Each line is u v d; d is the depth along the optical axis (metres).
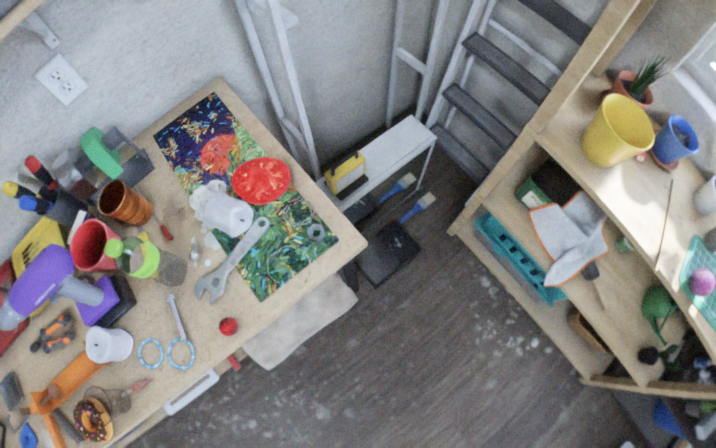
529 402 1.242
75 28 0.429
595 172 0.650
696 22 0.435
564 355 1.300
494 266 1.341
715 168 0.601
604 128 0.561
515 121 1.214
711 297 0.542
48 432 0.496
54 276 0.381
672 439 1.097
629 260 0.981
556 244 0.993
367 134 1.655
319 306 1.098
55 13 0.375
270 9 0.517
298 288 0.612
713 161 0.597
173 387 0.550
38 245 0.642
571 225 0.896
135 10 0.496
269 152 0.706
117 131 0.582
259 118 1.032
